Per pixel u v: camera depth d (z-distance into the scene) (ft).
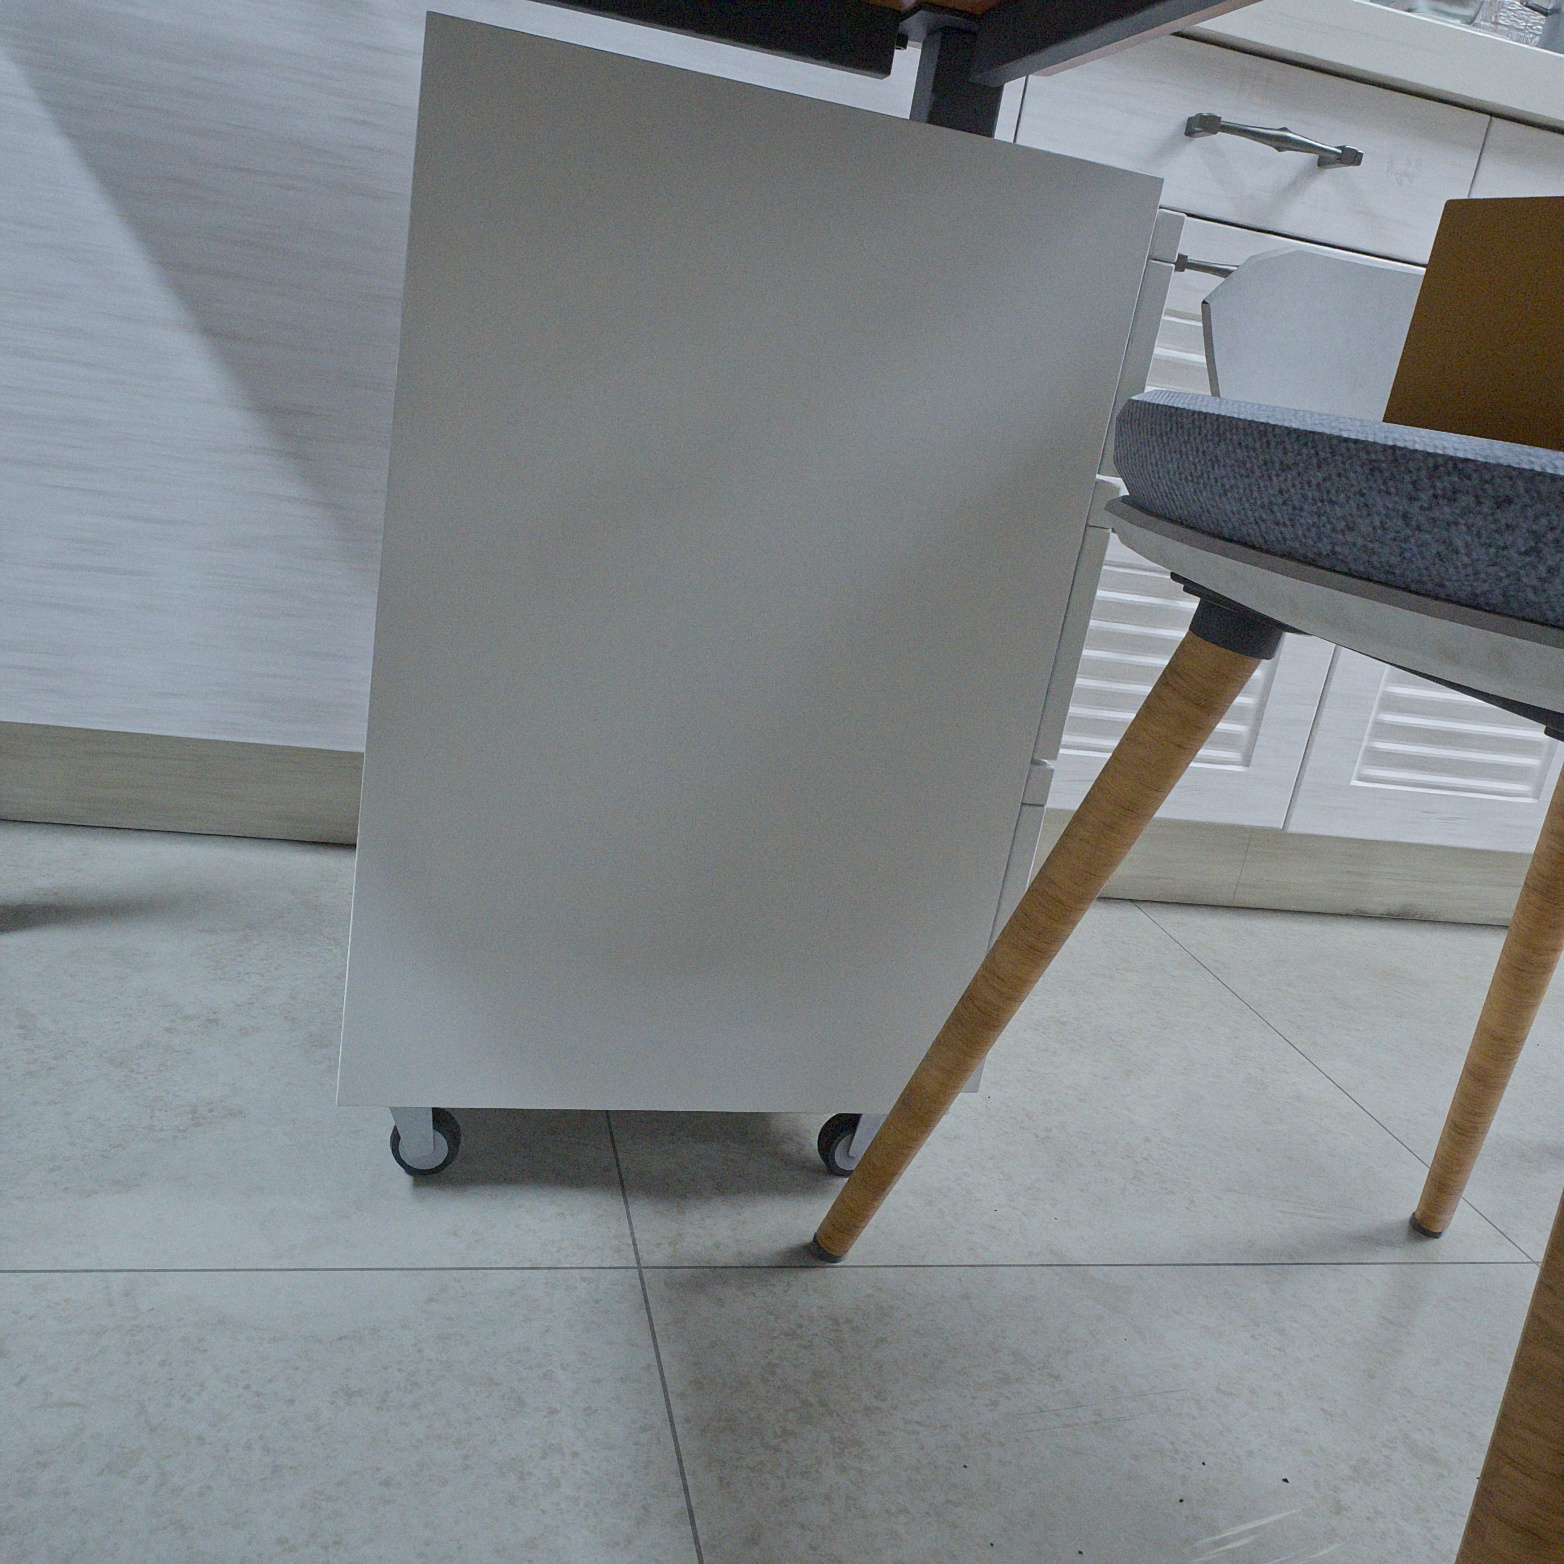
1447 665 1.336
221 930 3.515
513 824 2.415
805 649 2.437
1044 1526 2.128
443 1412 2.144
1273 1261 2.902
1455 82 3.911
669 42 3.499
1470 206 1.816
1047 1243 2.829
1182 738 2.115
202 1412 2.067
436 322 2.122
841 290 2.250
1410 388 1.894
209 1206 2.508
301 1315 2.289
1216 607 2.045
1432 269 1.868
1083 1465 2.262
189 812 4.025
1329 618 1.401
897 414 2.339
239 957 3.398
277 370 3.546
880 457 2.356
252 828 4.081
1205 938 4.611
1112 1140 3.262
